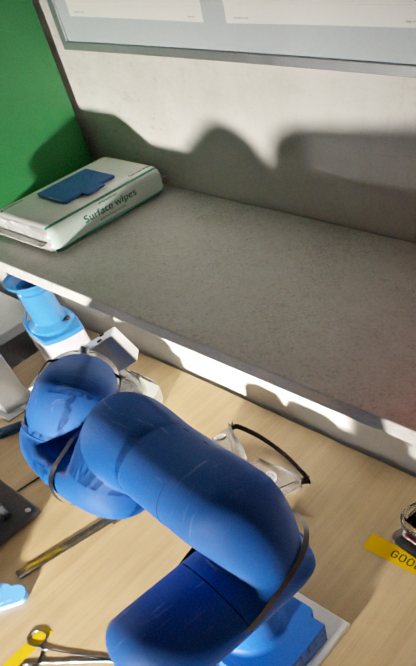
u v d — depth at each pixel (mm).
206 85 699
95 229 778
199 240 740
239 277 666
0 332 1426
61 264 739
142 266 711
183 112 754
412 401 494
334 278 641
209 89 701
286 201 753
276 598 454
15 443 1192
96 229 780
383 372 524
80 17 736
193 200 826
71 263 738
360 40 542
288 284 644
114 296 670
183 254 720
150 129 814
